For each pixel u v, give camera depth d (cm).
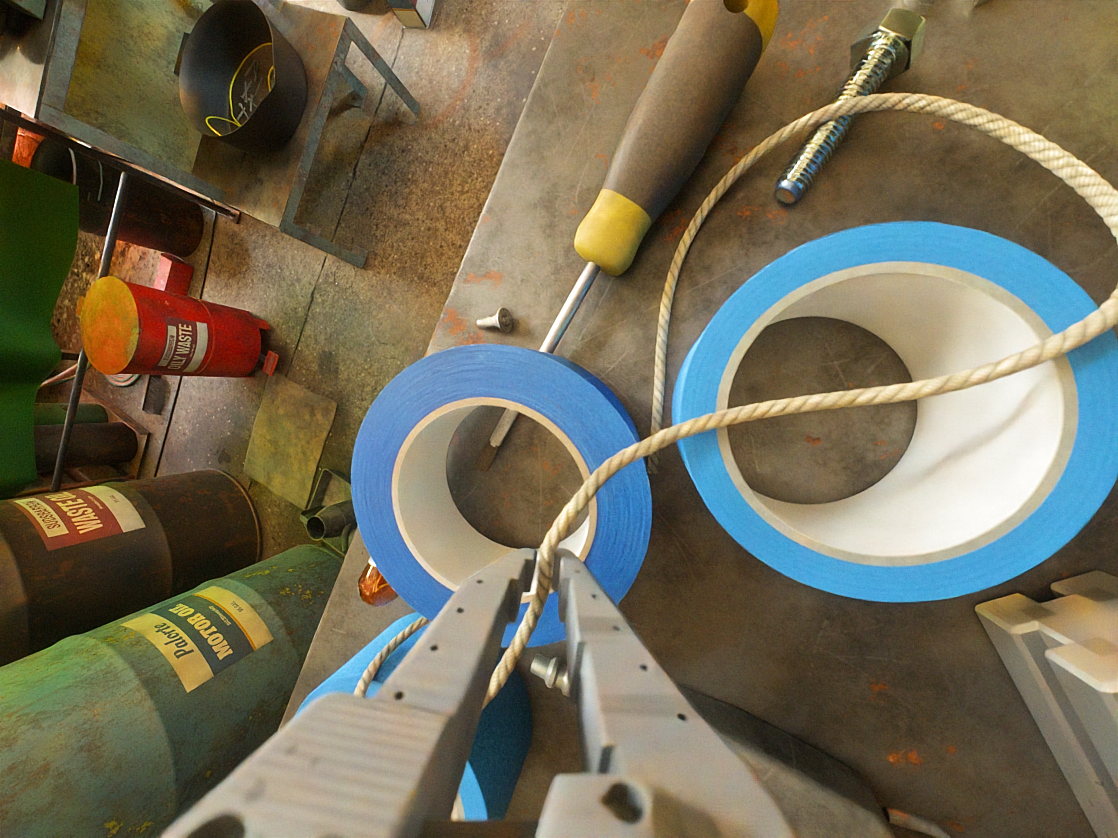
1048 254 11.6
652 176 12.5
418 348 122.2
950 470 10.7
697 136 12.1
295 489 139.4
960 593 8.8
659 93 11.8
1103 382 7.9
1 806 57.6
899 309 10.8
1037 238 11.7
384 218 123.7
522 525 17.1
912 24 10.8
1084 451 8.0
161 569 115.6
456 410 13.5
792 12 13.3
